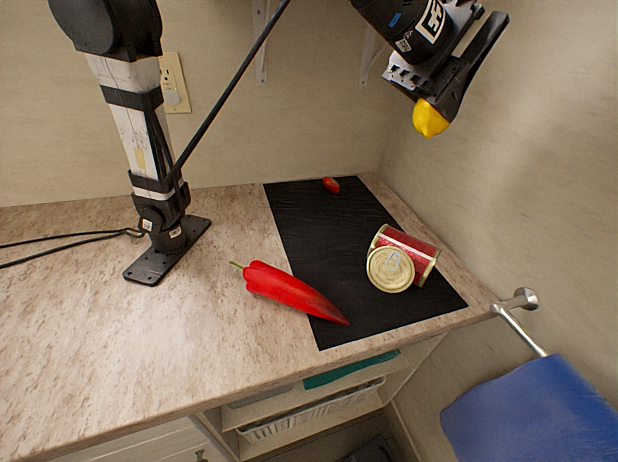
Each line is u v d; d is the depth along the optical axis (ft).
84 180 2.032
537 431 1.309
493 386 1.531
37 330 1.302
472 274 1.819
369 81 2.218
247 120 2.118
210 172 2.306
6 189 1.910
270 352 1.309
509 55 1.430
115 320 1.372
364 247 1.938
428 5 0.824
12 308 1.378
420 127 1.273
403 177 2.471
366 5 0.785
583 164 1.204
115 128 1.873
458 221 1.937
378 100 2.355
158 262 1.643
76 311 1.393
